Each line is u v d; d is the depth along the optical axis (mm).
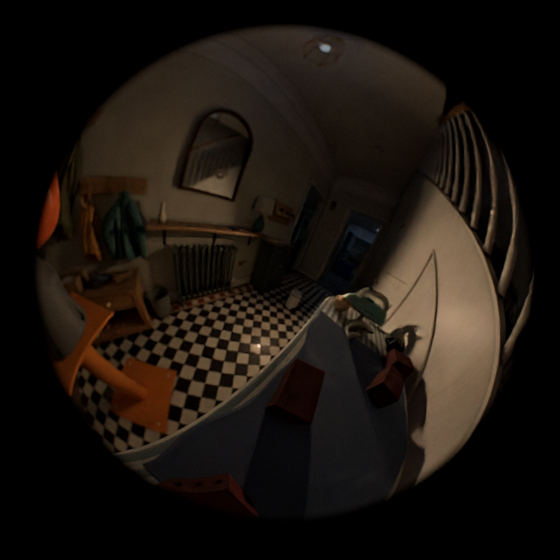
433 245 336
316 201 4958
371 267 1871
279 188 1352
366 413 103
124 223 350
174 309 913
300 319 1542
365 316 456
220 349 816
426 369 133
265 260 1626
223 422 70
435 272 273
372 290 456
